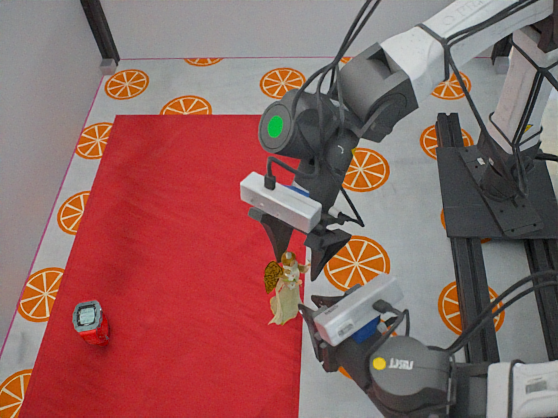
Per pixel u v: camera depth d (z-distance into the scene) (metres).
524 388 0.472
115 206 1.033
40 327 0.895
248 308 0.894
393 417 0.537
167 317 0.893
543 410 0.449
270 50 1.247
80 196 1.054
